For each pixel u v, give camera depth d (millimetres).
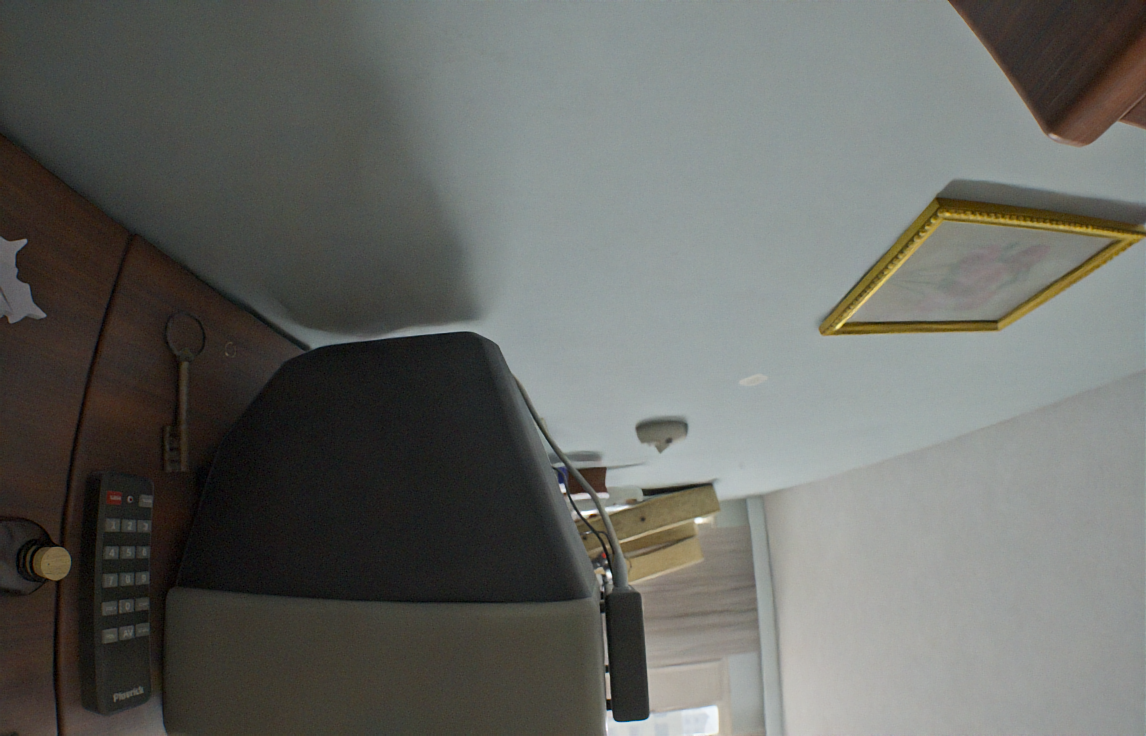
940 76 216
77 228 219
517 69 224
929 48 199
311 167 270
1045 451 1325
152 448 288
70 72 155
